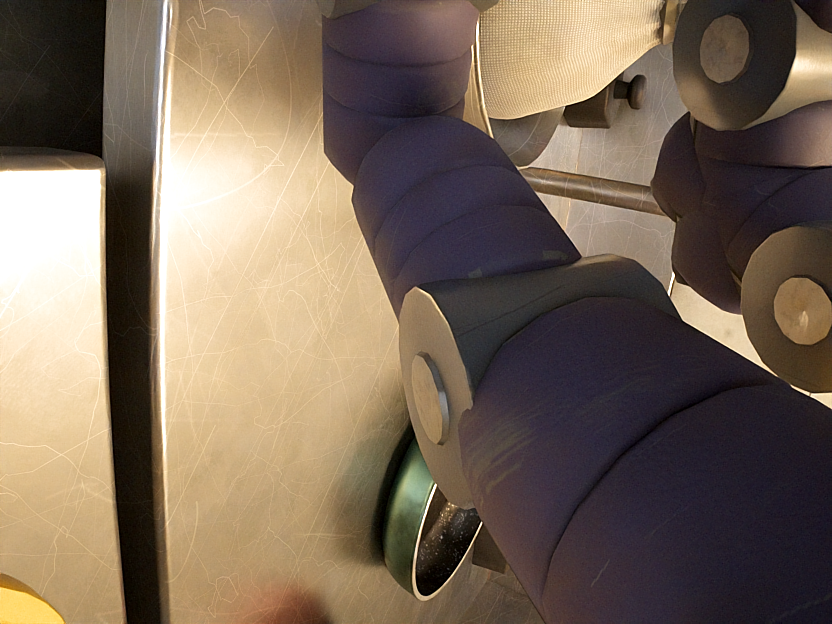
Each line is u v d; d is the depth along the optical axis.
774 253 0.063
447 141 0.060
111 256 0.238
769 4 0.057
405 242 0.056
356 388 0.392
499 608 0.892
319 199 0.305
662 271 0.728
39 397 0.193
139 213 0.223
